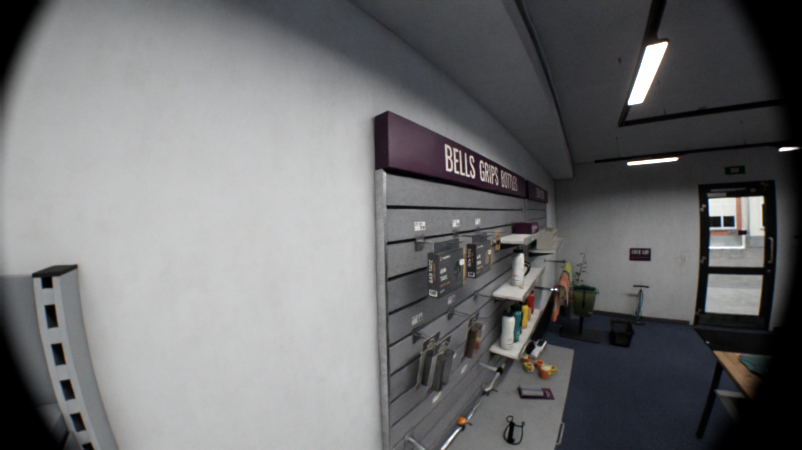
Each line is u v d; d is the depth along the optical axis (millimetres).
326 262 515
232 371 349
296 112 470
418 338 696
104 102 231
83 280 210
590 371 2067
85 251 215
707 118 1454
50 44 167
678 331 2306
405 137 645
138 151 270
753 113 1160
